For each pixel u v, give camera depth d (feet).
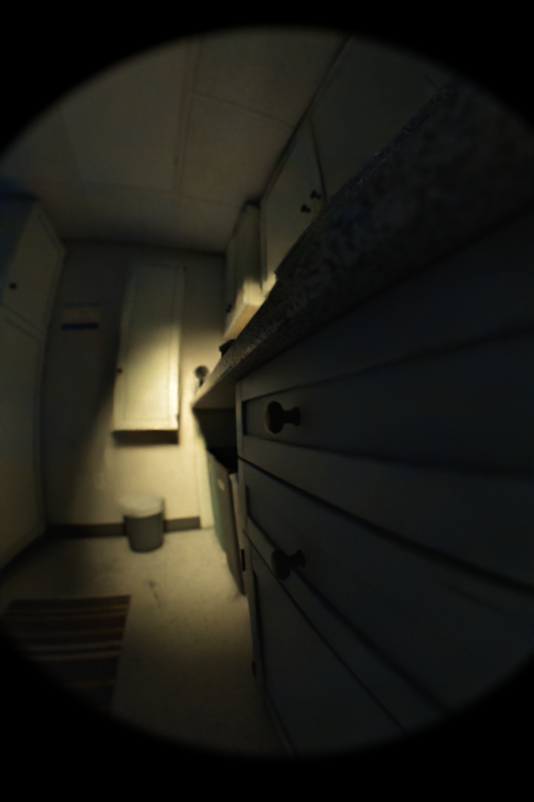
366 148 1.489
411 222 0.248
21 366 3.125
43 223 3.027
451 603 0.256
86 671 1.237
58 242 3.714
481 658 0.203
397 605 0.369
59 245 3.783
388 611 0.386
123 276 4.768
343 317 0.535
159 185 3.417
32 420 3.485
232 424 5.484
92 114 1.870
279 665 0.906
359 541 0.463
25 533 2.797
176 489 4.833
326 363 0.600
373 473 0.443
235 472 2.835
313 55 1.577
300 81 1.912
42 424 3.769
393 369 0.433
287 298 0.549
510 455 0.238
